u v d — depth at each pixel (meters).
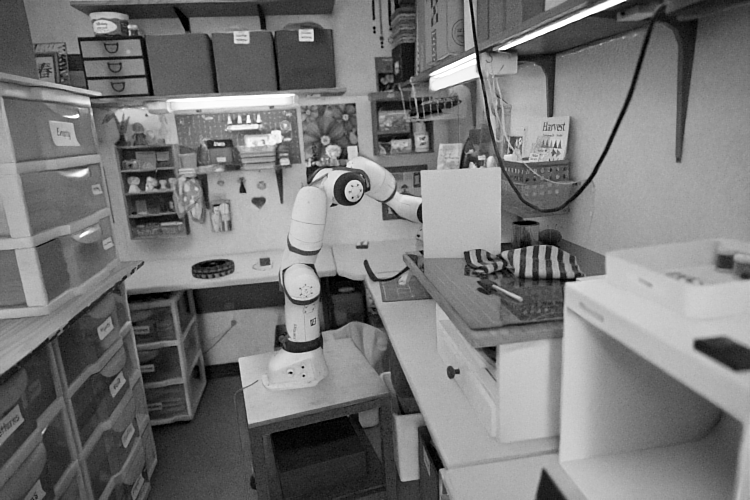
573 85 1.454
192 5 2.195
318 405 1.480
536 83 1.678
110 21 2.151
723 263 0.820
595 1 0.865
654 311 0.692
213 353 2.834
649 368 0.894
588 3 0.877
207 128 2.529
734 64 0.914
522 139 1.804
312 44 2.266
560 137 1.497
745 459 0.507
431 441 1.771
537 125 1.698
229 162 2.529
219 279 2.232
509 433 0.977
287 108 2.563
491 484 0.872
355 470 1.637
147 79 2.202
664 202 1.125
